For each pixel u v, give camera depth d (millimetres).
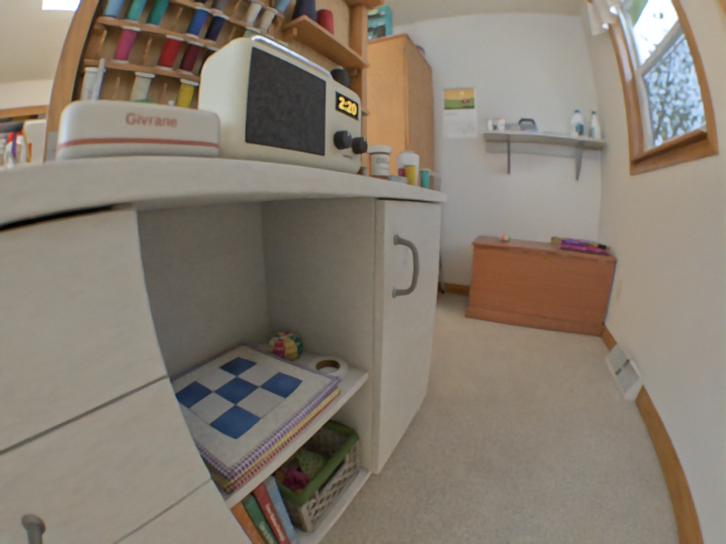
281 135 274
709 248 405
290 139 287
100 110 95
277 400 379
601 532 321
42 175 66
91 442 98
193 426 301
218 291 499
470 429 818
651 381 666
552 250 1409
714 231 375
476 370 1170
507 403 924
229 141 229
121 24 187
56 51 835
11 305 61
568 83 1429
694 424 332
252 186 195
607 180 1380
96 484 92
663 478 358
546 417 809
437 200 665
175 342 419
